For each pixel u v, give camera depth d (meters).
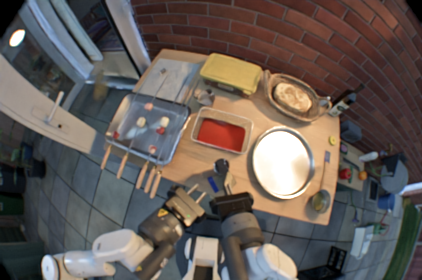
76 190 1.216
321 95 0.741
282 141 0.628
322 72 0.590
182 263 0.969
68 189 1.210
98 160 1.318
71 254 0.174
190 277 0.446
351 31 0.295
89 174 1.274
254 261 0.219
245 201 0.372
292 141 0.630
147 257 0.217
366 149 0.936
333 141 0.624
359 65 0.413
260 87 0.698
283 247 1.162
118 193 1.246
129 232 0.230
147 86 0.685
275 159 0.608
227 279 0.232
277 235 1.194
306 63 0.594
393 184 0.667
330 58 0.489
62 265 0.141
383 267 0.873
